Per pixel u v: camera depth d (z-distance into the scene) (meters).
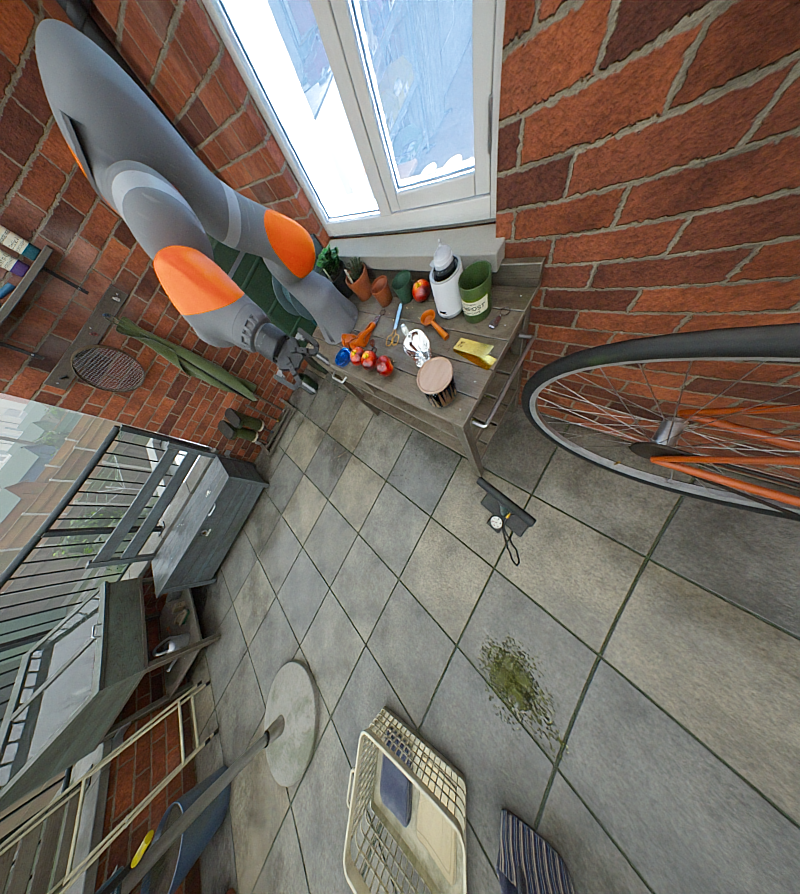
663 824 0.912
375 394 1.346
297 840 1.433
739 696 0.902
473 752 1.148
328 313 1.073
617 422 1.107
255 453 2.743
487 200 0.703
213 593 2.430
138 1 0.903
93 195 1.481
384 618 1.504
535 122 0.515
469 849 1.095
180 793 1.816
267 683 1.808
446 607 1.348
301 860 1.400
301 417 2.561
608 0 0.411
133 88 0.542
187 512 2.280
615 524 1.115
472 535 1.385
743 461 0.484
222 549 2.390
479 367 0.759
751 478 1.002
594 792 0.977
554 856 0.974
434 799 1.007
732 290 0.579
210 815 1.609
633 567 1.057
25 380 1.552
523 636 1.159
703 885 0.874
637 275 0.623
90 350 1.586
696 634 0.957
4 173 1.341
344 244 1.184
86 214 1.485
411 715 1.299
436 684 1.278
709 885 0.870
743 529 0.977
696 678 0.937
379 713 1.309
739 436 0.875
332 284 1.063
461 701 1.211
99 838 1.599
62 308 1.534
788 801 0.849
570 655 1.074
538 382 0.655
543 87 0.482
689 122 0.447
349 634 1.591
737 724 0.894
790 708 0.871
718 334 0.380
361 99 0.707
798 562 0.923
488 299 0.744
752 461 0.476
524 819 1.040
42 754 1.557
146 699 2.052
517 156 0.563
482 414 0.999
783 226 0.493
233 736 1.828
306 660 1.703
